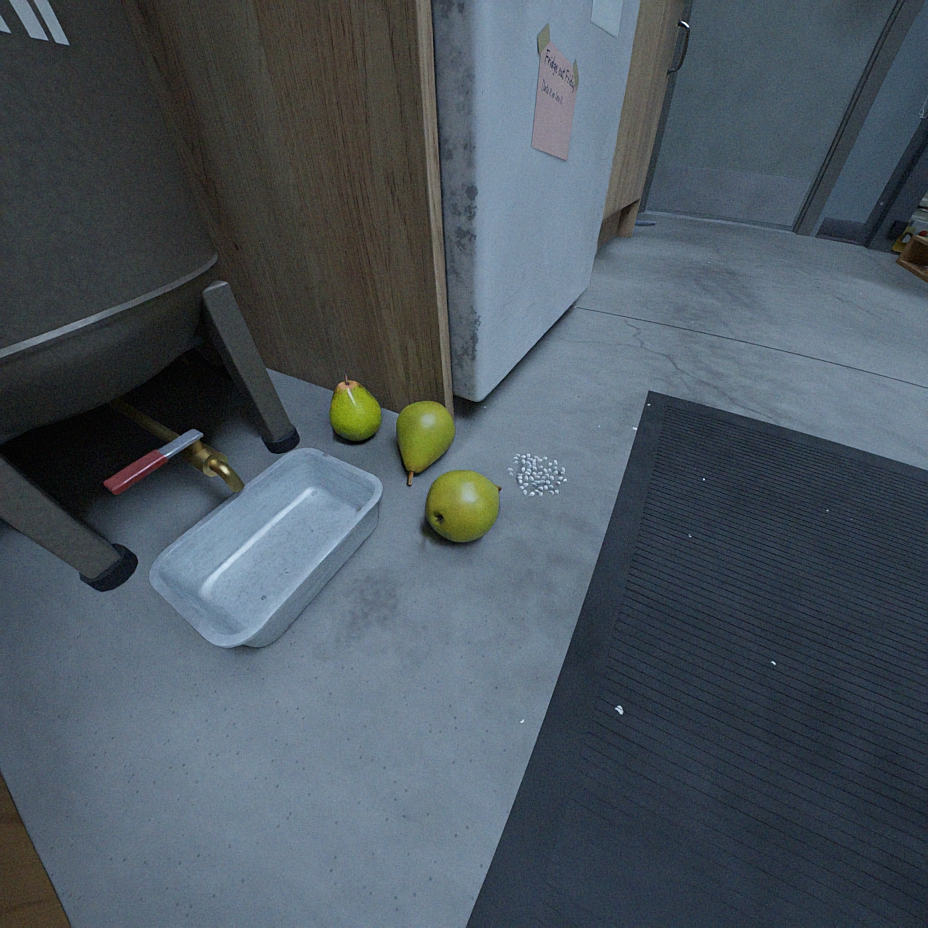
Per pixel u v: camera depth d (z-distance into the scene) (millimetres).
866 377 585
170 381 583
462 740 228
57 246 184
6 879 150
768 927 156
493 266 346
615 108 527
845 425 479
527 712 240
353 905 169
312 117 284
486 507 305
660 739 223
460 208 301
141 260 231
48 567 317
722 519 358
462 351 403
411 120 252
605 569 320
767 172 1624
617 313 779
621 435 462
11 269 170
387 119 259
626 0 411
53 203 176
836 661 253
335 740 227
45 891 158
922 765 200
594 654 266
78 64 167
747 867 175
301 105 281
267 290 468
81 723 224
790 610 285
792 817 188
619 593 302
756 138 1563
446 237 325
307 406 517
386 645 274
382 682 254
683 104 1614
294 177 333
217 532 311
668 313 784
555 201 434
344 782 210
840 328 750
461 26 216
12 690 235
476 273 335
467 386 433
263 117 304
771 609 287
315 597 302
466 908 169
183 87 320
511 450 442
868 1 1115
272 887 172
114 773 205
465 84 239
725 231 1619
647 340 676
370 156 285
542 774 213
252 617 286
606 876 176
